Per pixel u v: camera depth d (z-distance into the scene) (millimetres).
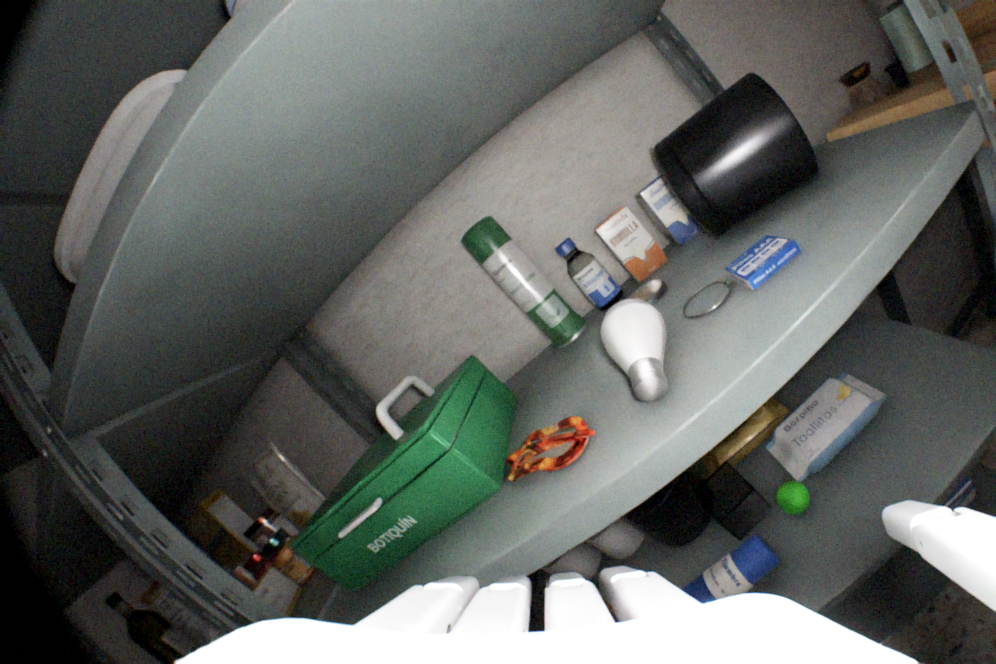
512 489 246
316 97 177
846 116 503
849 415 408
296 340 489
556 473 227
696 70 522
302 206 259
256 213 210
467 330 557
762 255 258
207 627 258
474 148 480
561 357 459
